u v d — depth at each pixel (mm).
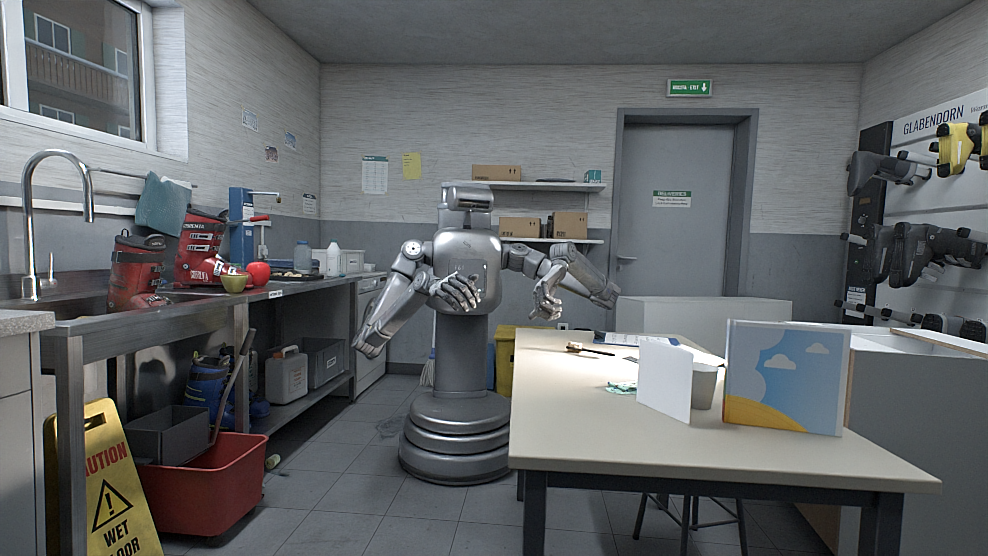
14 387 1068
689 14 2690
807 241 3427
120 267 1610
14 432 1073
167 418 1822
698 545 1712
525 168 3553
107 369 1920
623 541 1717
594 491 2057
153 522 1612
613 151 3491
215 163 2498
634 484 809
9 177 1550
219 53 2503
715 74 3394
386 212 3666
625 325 3075
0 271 1534
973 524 1420
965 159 1970
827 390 906
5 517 1065
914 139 2650
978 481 1409
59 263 1714
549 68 3485
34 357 1107
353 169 3662
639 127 3696
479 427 2101
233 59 2616
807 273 3443
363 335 1884
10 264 1561
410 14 2792
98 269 1829
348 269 3227
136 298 1630
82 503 1226
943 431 1418
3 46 1672
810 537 1790
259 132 2874
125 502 1450
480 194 2140
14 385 1068
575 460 770
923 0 2502
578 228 3304
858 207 3033
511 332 3359
